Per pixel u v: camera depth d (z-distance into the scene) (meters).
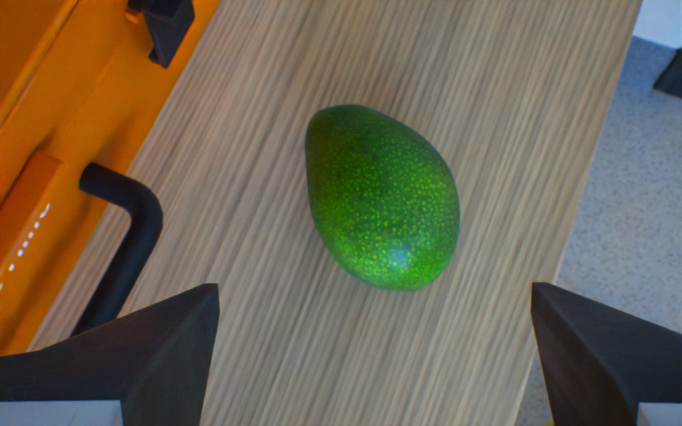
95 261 0.377
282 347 0.366
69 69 0.297
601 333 0.126
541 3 0.421
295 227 0.383
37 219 0.290
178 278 0.375
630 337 0.124
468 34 0.415
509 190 0.390
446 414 0.358
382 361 0.365
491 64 0.410
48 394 0.107
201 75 0.406
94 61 0.312
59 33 0.283
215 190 0.388
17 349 0.350
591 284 1.304
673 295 1.300
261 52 0.410
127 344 0.124
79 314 0.370
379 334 0.368
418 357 0.365
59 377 0.111
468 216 0.386
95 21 0.301
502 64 0.410
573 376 0.128
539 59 0.411
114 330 0.132
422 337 0.368
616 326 0.130
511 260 0.379
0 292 0.315
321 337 0.367
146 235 0.333
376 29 0.415
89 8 0.293
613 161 1.368
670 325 1.286
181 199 0.386
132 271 0.329
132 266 0.330
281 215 0.385
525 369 0.364
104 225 0.382
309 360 0.364
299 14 0.417
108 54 0.320
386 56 0.411
